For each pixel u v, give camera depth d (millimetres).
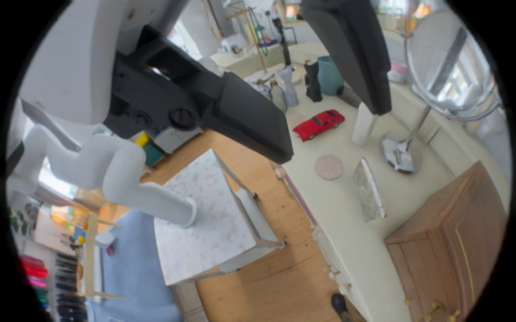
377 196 141
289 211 974
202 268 358
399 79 184
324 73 296
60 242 910
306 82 392
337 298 556
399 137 206
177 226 450
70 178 145
